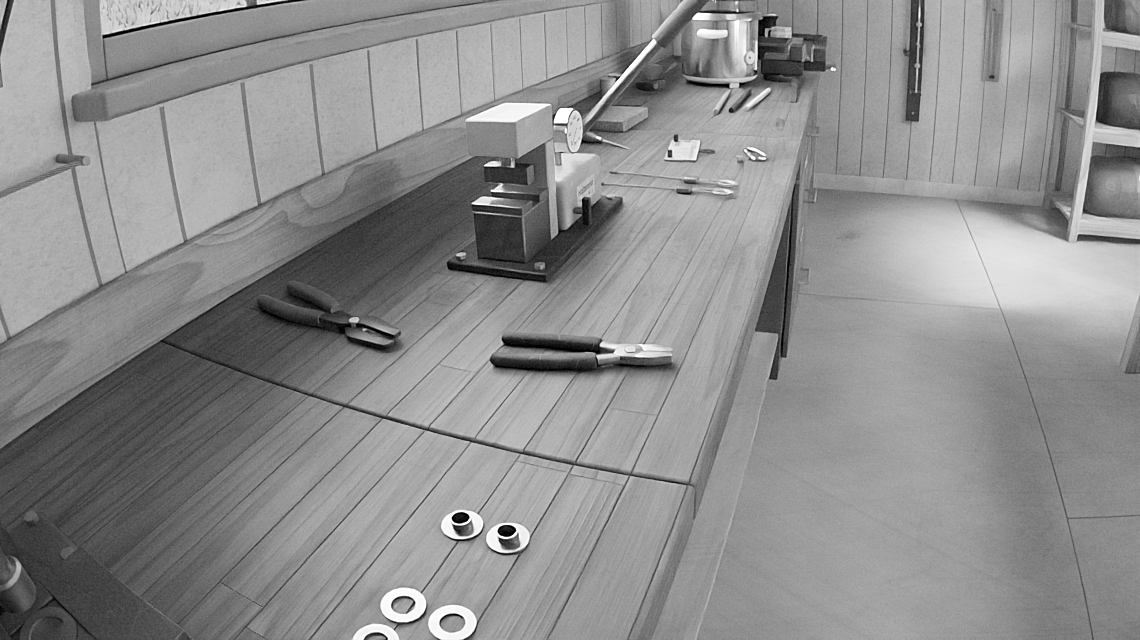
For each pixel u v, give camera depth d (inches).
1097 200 122.43
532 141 33.13
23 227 19.10
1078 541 52.08
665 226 39.44
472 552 16.50
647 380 24.72
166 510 16.18
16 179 18.65
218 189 30.45
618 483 19.39
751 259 34.82
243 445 19.91
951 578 51.58
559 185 36.66
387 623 13.81
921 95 147.13
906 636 46.18
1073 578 47.78
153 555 14.28
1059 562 50.21
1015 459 66.10
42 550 11.21
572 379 24.84
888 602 50.23
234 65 27.20
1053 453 65.82
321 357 25.77
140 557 14.05
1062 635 41.89
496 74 58.78
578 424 22.22
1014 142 143.48
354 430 21.38
